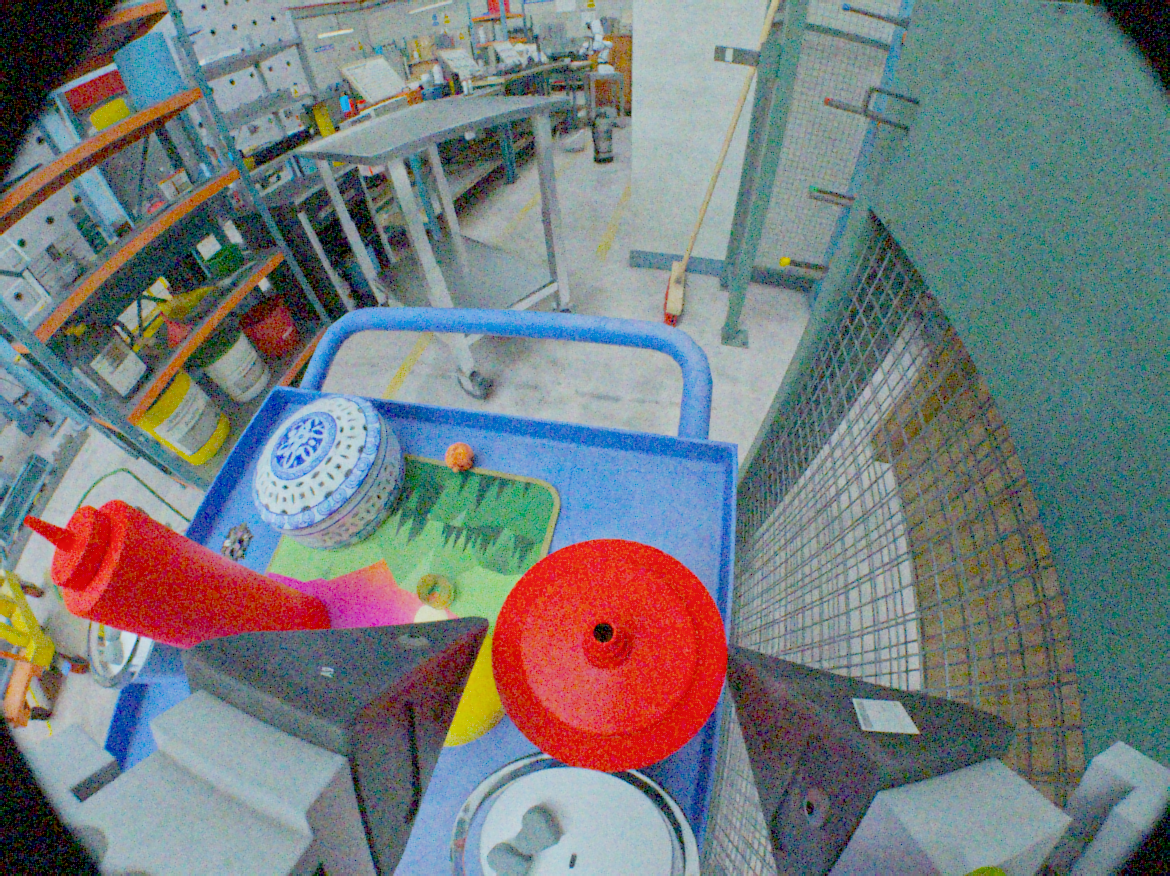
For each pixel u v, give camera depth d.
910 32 0.172
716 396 1.403
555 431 0.292
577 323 0.323
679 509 0.270
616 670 0.068
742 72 1.052
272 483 0.213
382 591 0.233
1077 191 0.085
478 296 1.325
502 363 1.522
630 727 0.062
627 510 0.270
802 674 0.064
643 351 1.542
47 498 1.102
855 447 0.343
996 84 0.113
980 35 0.108
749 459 0.717
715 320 1.657
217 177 0.826
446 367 1.522
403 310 0.345
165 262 1.025
